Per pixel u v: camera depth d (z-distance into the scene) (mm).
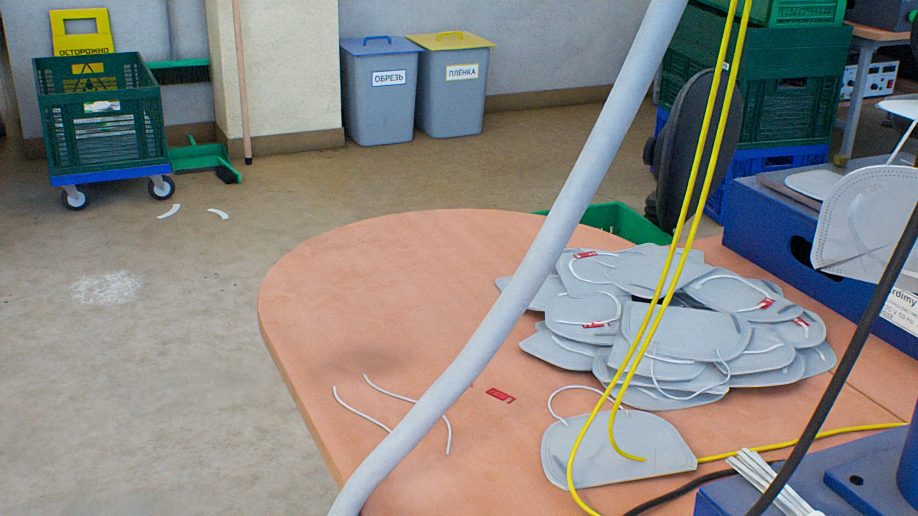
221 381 2420
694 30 3507
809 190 1317
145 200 3542
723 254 1432
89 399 2329
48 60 3685
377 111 4142
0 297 2805
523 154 4161
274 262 3078
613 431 982
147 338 2608
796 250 1433
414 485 912
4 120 4410
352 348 1146
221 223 3361
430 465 941
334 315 1221
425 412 823
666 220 1722
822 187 1320
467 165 4006
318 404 1034
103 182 3703
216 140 4208
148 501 1989
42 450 2138
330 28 3953
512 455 960
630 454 948
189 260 3074
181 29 3973
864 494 725
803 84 3454
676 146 1646
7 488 2015
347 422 1005
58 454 2126
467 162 4042
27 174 3762
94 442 2170
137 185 3684
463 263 1377
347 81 4174
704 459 956
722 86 1821
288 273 1331
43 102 3191
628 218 1860
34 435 2188
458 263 1376
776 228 1347
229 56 3824
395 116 4189
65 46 3783
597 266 1297
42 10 3725
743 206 1405
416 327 1198
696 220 789
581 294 1229
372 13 4293
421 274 1339
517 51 4681
